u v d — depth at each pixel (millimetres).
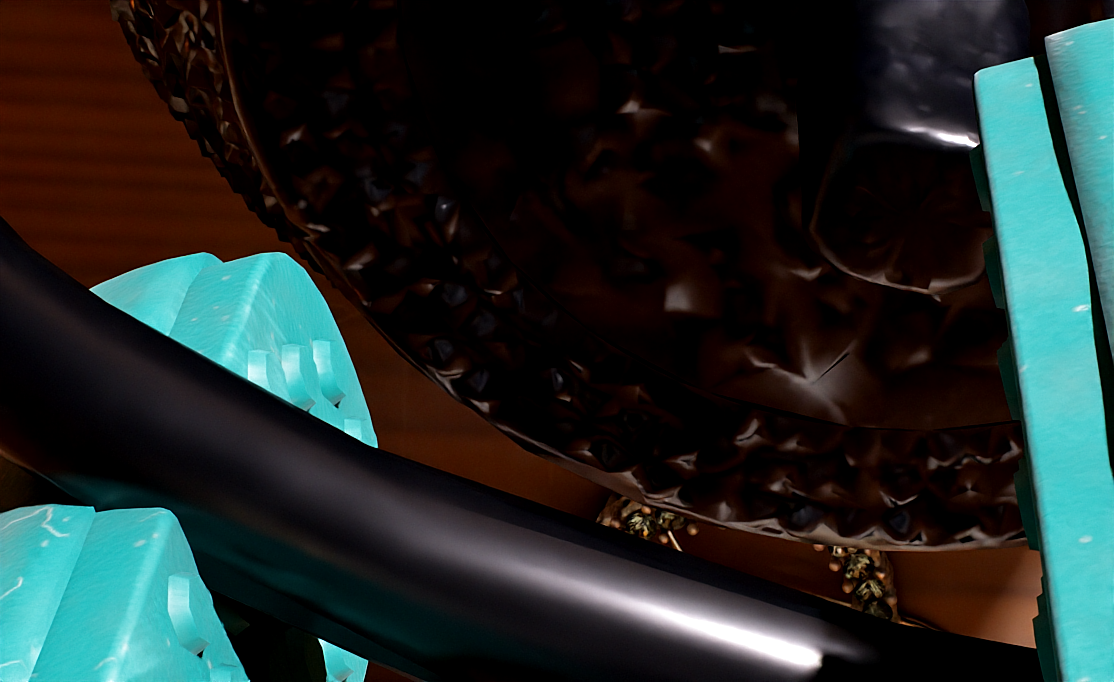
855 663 97
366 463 99
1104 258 94
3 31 231
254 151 157
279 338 117
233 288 116
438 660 99
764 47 146
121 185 240
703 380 163
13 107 236
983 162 105
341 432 102
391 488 99
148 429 100
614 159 154
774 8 145
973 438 164
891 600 253
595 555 98
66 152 238
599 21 148
